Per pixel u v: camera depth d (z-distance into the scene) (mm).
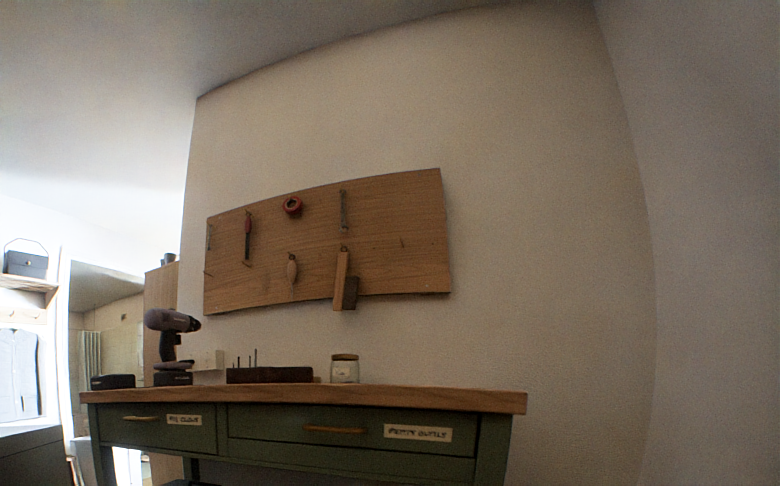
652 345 543
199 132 917
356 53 606
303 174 814
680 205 344
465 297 731
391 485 926
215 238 964
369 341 866
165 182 1535
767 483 240
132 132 1034
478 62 486
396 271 764
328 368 933
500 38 427
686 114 234
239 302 977
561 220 568
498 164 587
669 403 503
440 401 416
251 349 1025
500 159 580
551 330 657
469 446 428
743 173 189
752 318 253
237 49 642
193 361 1068
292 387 503
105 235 2017
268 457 571
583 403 658
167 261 1196
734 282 274
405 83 595
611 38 291
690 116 229
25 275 1432
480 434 415
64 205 1551
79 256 1870
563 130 476
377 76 616
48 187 1309
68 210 1624
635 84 307
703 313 364
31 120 772
